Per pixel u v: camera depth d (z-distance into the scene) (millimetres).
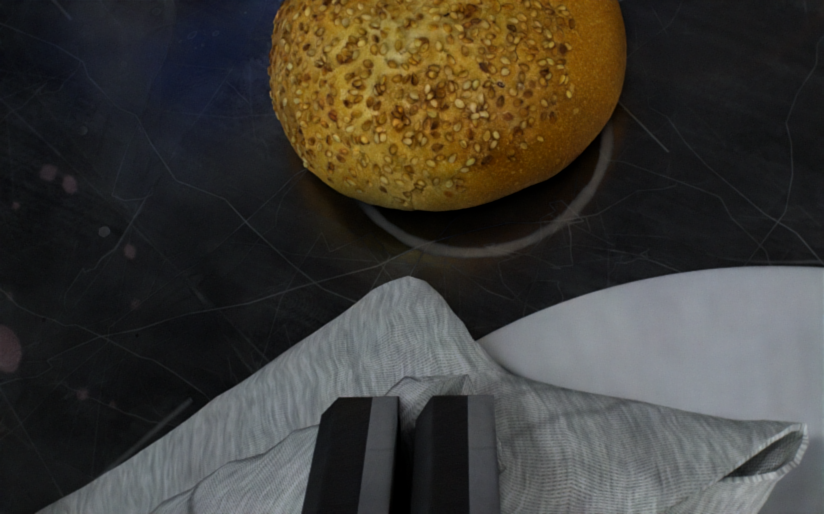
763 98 411
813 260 392
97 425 392
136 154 421
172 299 404
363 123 385
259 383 359
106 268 409
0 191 420
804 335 353
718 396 352
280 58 401
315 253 405
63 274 409
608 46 397
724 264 394
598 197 404
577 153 397
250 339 397
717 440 237
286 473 244
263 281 403
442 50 382
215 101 426
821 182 400
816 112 408
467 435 208
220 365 395
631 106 414
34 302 407
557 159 394
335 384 348
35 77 434
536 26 386
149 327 401
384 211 408
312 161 398
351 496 191
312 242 406
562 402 237
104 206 416
